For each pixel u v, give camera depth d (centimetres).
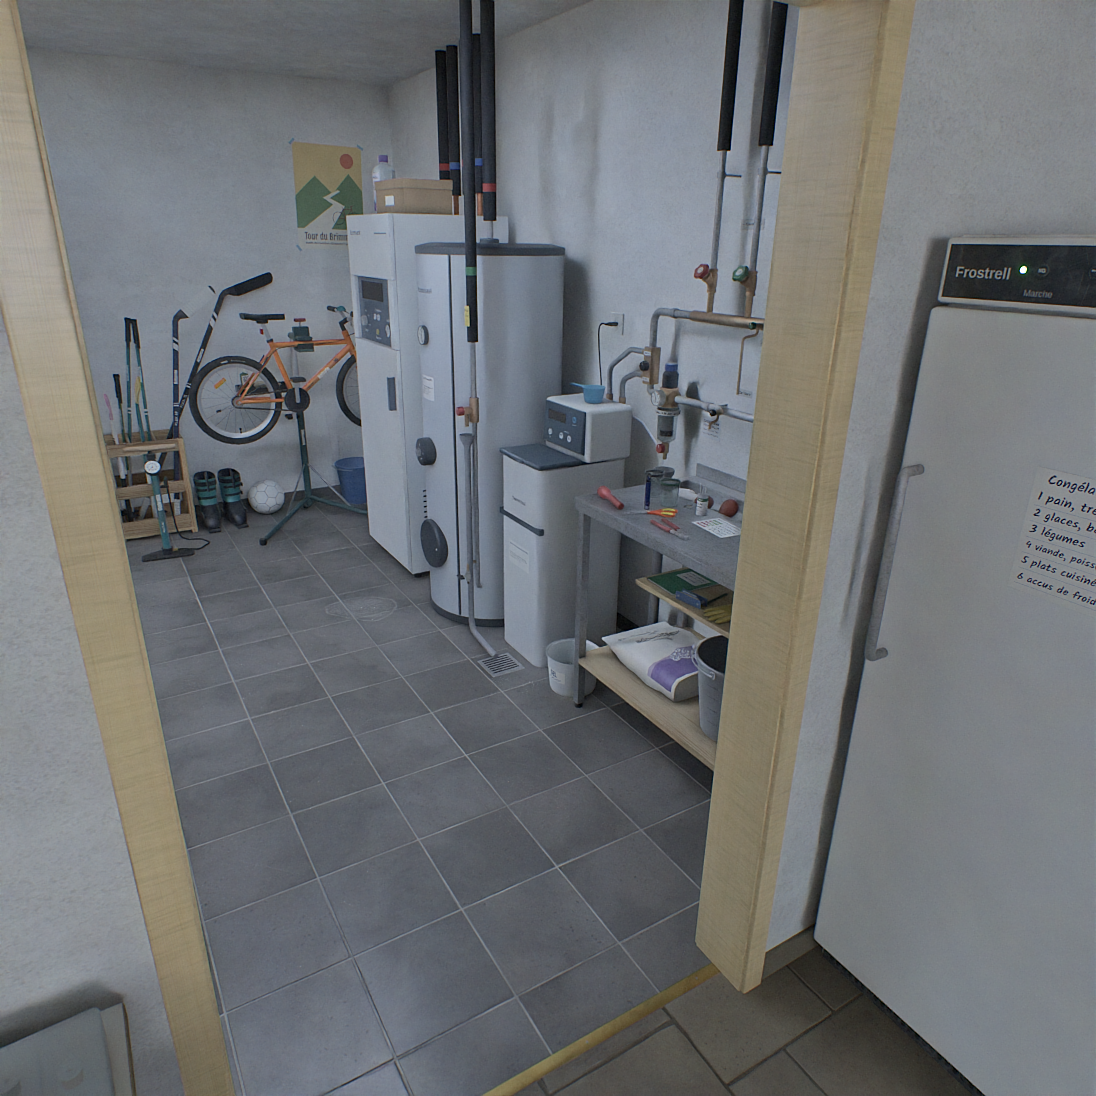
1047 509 124.8
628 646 285.6
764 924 182.2
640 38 282.9
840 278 128.7
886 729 159.8
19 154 69.2
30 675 84.8
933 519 142.3
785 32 230.3
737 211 258.4
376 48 382.6
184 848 100.7
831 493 143.3
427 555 367.2
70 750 89.5
